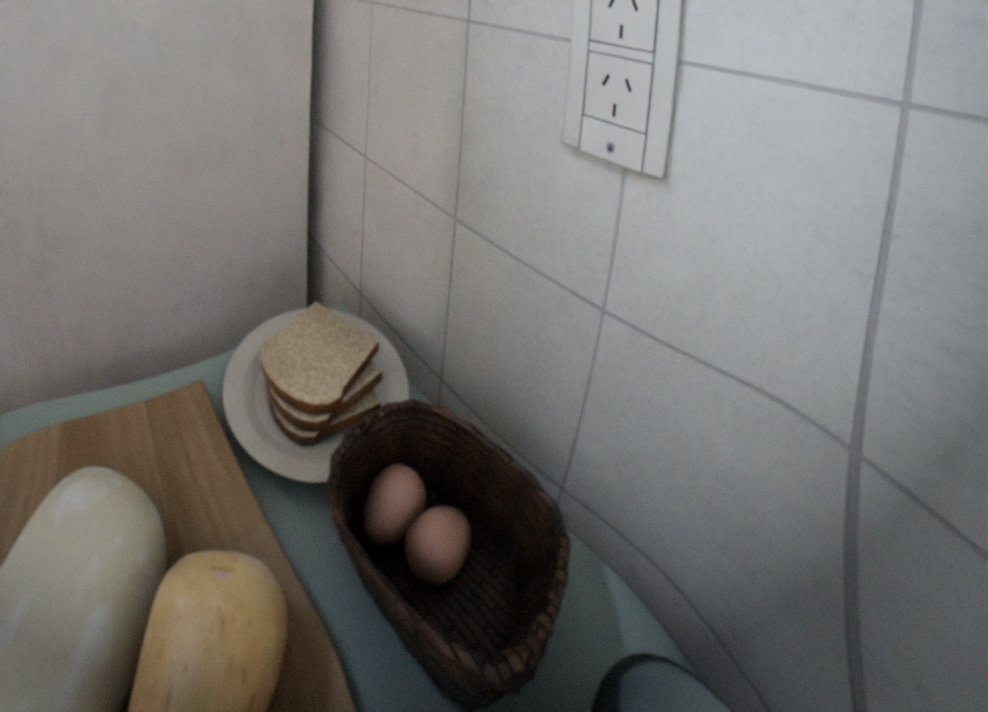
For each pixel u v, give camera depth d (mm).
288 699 148
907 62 135
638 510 218
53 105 347
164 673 127
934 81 129
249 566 164
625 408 239
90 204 372
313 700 148
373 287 482
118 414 276
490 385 337
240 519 227
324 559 222
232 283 483
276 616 150
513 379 318
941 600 135
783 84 181
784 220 175
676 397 212
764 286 179
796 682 161
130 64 397
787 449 160
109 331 382
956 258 126
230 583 151
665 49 232
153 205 417
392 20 456
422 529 216
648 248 239
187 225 443
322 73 581
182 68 433
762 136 189
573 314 279
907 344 134
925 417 132
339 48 544
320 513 256
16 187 320
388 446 281
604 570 208
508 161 332
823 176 160
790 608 160
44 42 339
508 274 328
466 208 367
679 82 230
